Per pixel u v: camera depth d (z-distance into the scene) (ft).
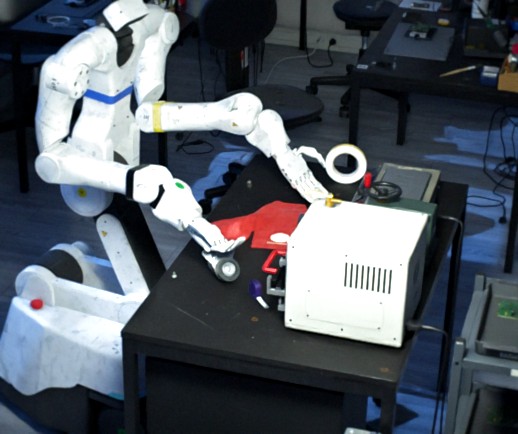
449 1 17.829
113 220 11.913
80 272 12.860
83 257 12.918
